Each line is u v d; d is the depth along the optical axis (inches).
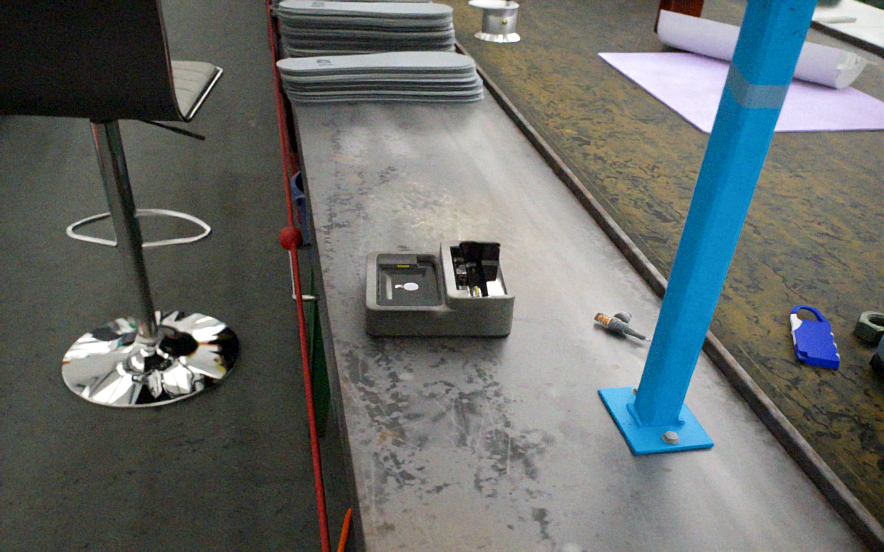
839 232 33.00
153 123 56.15
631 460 20.61
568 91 48.07
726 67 54.23
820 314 26.78
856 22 69.95
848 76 50.59
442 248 26.70
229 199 96.37
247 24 171.62
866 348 25.66
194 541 51.91
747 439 21.55
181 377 65.28
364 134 40.06
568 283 28.27
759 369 24.36
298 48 50.11
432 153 38.30
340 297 26.71
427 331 24.75
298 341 71.73
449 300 24.23
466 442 20.88
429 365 23.69
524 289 27.76
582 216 33.08
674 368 20.31
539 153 39.01
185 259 83.38
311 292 65.64
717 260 18.35
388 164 36.85
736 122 16.26
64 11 44.89
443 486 19.48
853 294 28.62
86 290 77.26
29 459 57.48
